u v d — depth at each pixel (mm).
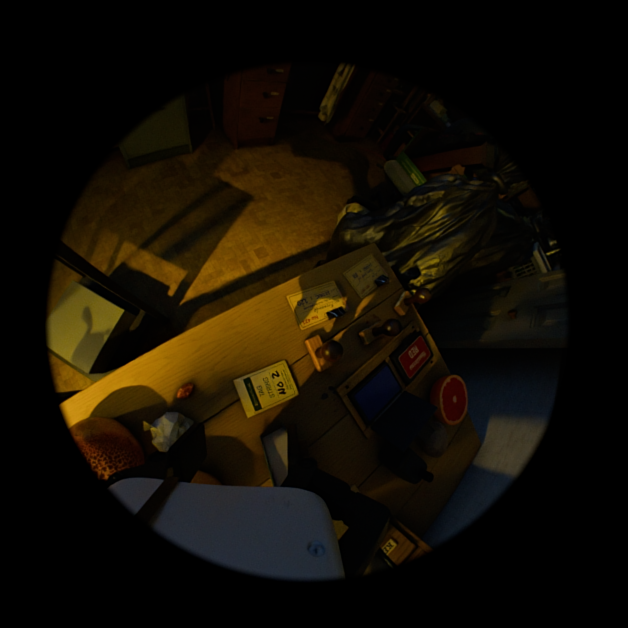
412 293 547
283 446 211
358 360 344
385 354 358
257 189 1244
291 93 1439
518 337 458
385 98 1342
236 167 1232
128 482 58
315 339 306
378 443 320
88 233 808
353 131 1628
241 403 264
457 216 432
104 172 892
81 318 557
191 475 103
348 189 1563
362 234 580
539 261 677
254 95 926
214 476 216
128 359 684
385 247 571
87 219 816
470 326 670
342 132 1640
